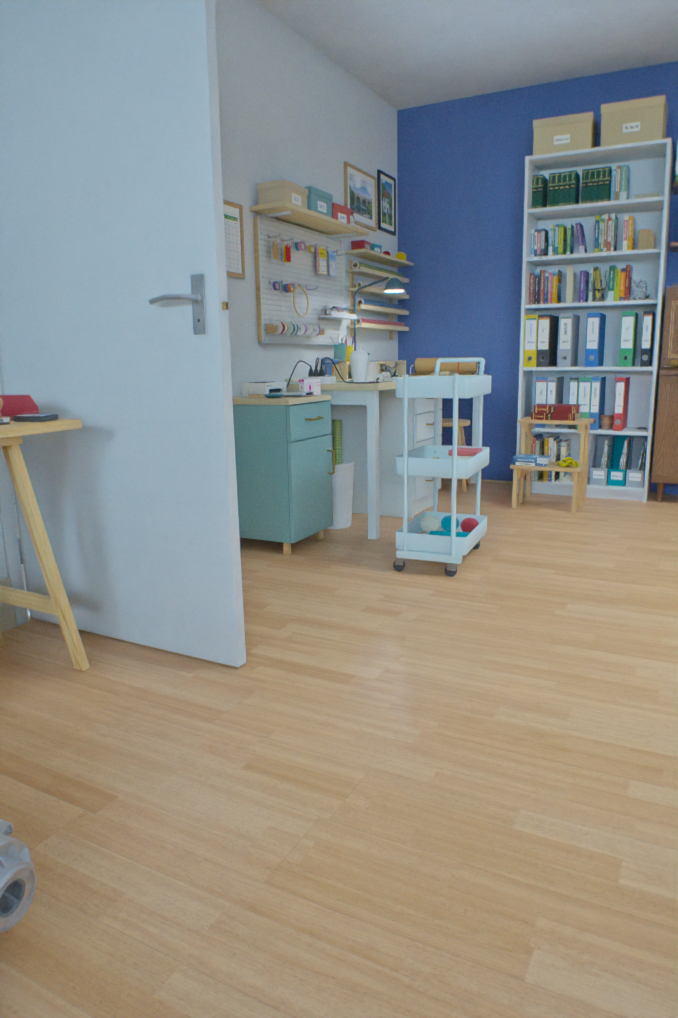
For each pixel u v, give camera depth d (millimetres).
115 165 1776
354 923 1047
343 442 3865
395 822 1283
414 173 4634
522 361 4321
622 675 1859
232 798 1363
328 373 3431
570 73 3986
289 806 1336
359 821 1288
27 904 993
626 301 3908
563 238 4107
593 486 4202
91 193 1833
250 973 959
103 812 1322
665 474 3953
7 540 2228
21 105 1888
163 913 1070
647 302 3858
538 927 1029
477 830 1255
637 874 1131
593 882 1117
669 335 3848
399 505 3784
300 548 3200
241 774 1444
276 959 983
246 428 3039
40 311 2016
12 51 1863
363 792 1377
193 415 1826
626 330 3950
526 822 1273
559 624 2229
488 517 3754
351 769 1456
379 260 4441
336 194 3969
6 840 983
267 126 3307
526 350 4243
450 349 4779
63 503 2141
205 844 1230
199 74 1605
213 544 1887
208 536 1889
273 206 3179
